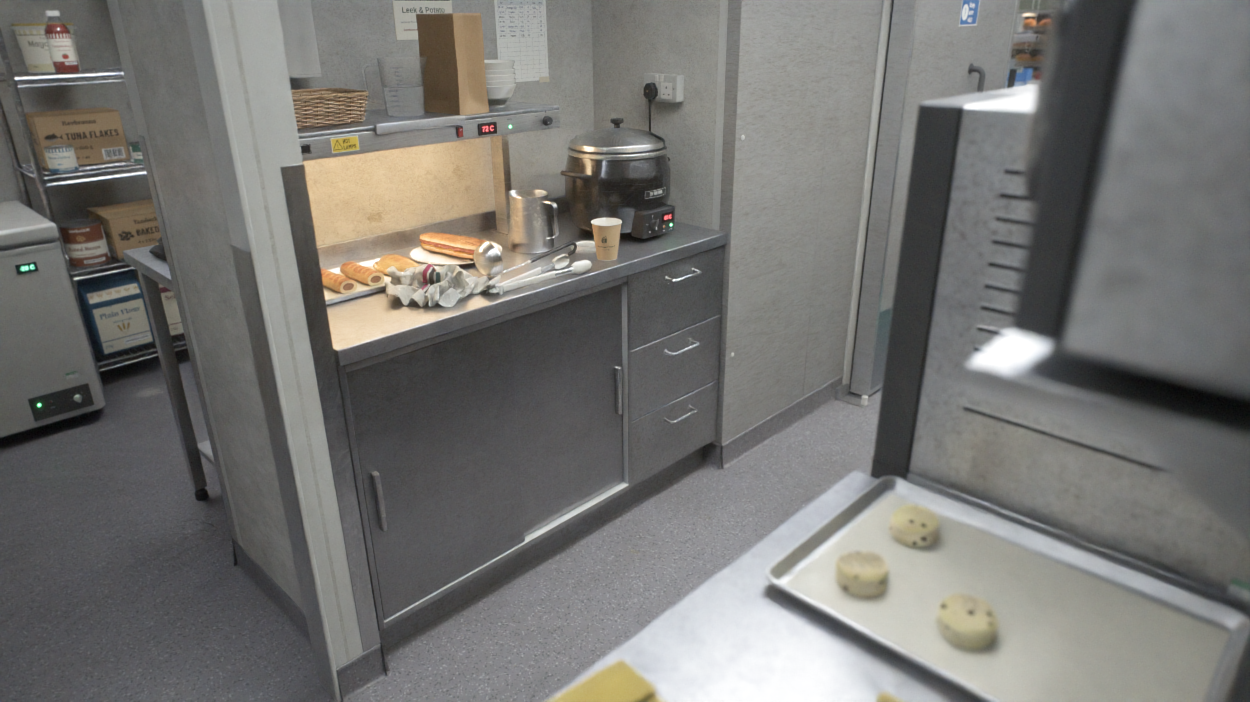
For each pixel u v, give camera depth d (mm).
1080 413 468
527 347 2172
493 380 2093
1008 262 1029
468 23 2092
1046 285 480
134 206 3698
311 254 1626
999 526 1102
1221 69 394
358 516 1878
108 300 3574
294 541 1846
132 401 3549
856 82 2953
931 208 1080
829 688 854
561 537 2548
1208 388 469
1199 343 433
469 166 2607
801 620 950
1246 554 933
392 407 1889
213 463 2673
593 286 2264
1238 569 943
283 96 1507
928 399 1162
